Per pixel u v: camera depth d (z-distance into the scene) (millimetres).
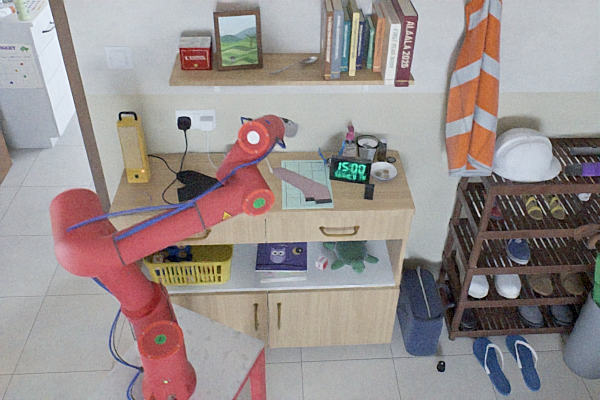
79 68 1963
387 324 2372
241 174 1330
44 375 2326
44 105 3425
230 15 1794
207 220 1269
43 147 3598
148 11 1865
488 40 1881
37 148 3593
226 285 2217
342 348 2486
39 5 3316
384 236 2071
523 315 2555
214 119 2114
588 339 2303
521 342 2477
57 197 1328
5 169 3342
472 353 2490
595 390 2366
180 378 1506
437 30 1983
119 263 1219
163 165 2127
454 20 1966
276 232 2019
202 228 1276
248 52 1860
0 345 2432
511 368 2437
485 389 2351
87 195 1339
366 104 2137
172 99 2061
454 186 2407
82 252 1199
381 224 2035
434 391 2336
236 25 1818
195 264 2118
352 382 2355
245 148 1352
